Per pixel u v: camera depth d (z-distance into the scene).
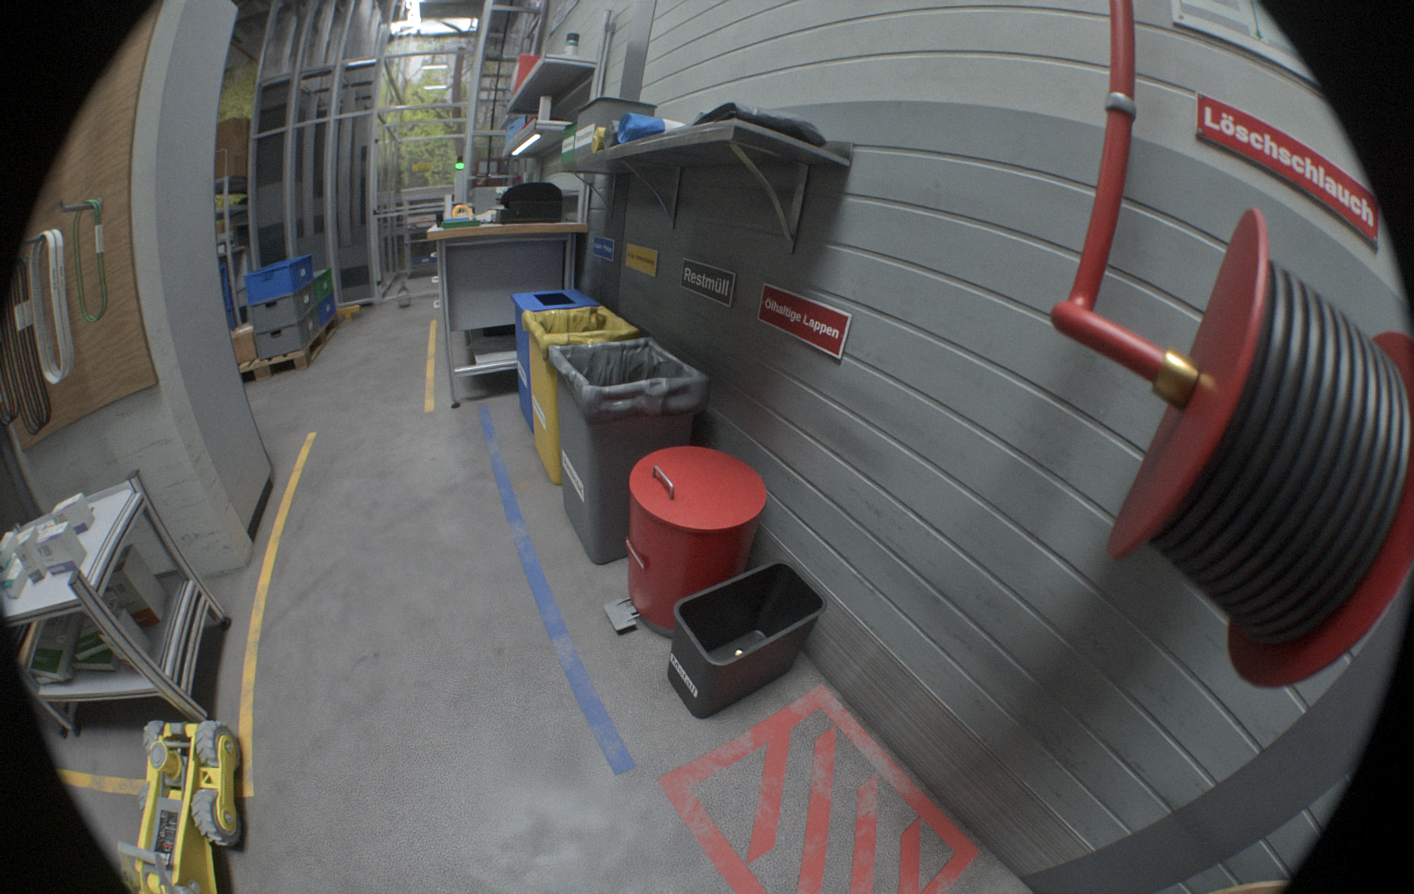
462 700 0.775
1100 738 0.389
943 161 0.485
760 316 0.932
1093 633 0.423
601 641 0.998
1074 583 0.453
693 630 0.904
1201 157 0.162
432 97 4.200
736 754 0.789
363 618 0.866
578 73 1.431
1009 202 0.426
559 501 1.431
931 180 0.515
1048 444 0.473
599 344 1.183
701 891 0.520
